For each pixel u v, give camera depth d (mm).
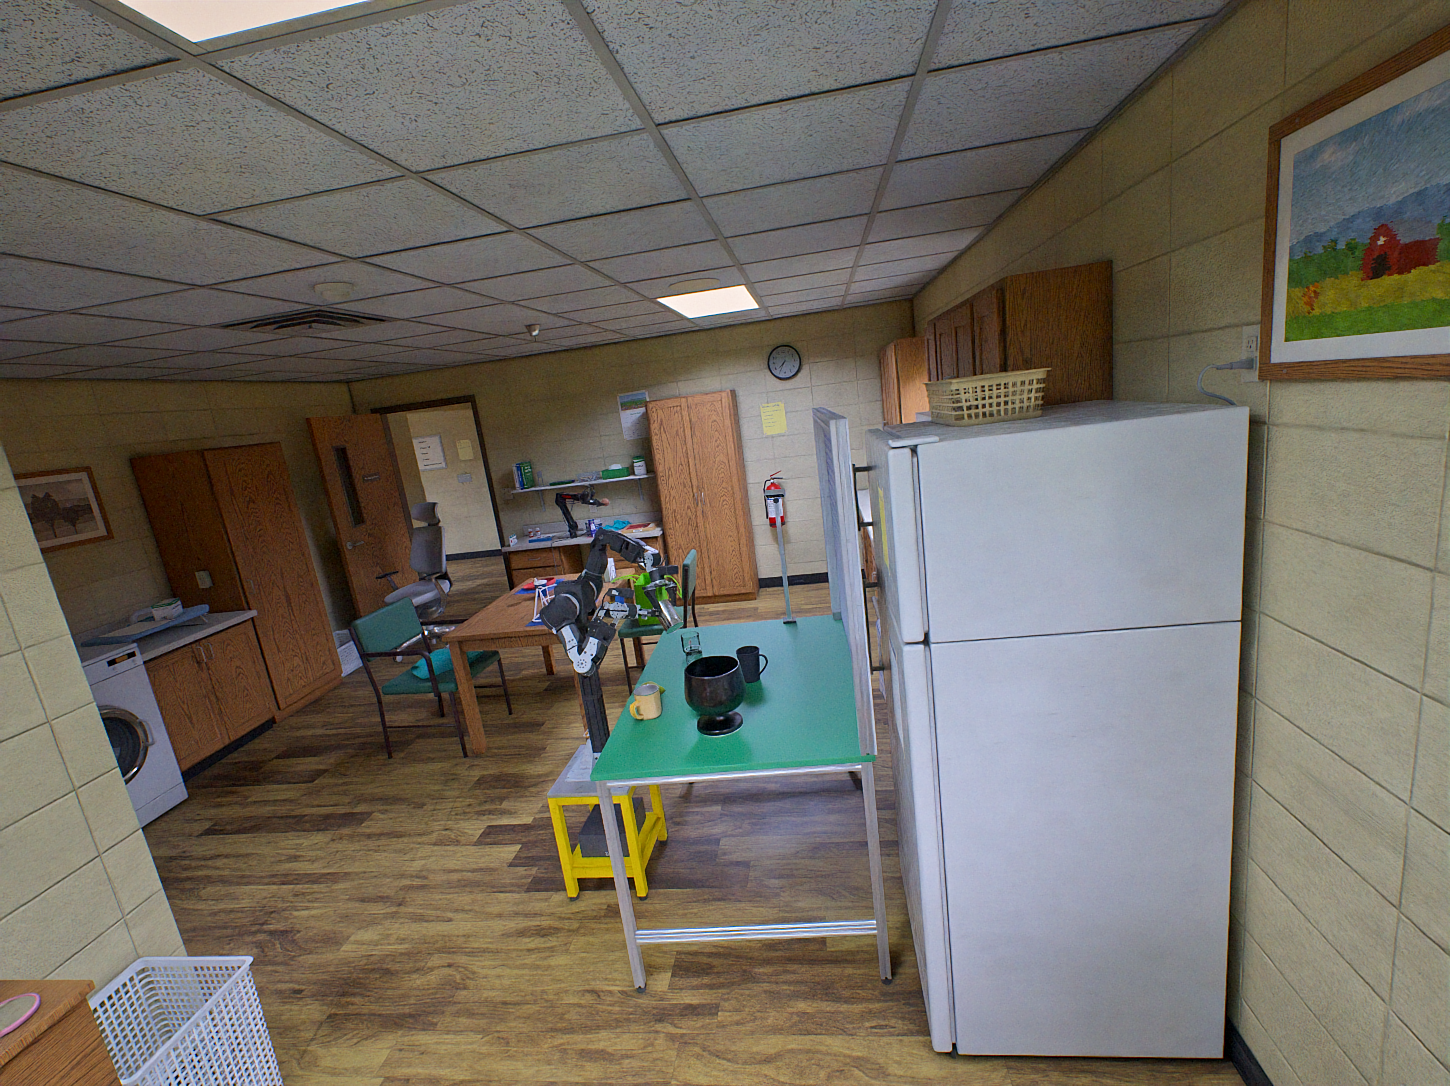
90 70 1074
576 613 2397
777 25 1206
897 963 2168
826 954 2238
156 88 1147
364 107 1301
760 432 6217
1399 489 1077
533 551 6254
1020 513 1465
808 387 6070
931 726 1618
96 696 3435
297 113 1283
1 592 1705
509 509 6700
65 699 1822
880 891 2022
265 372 5072
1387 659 1133
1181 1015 1705
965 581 1514
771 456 6256
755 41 1251
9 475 1746
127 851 1940
